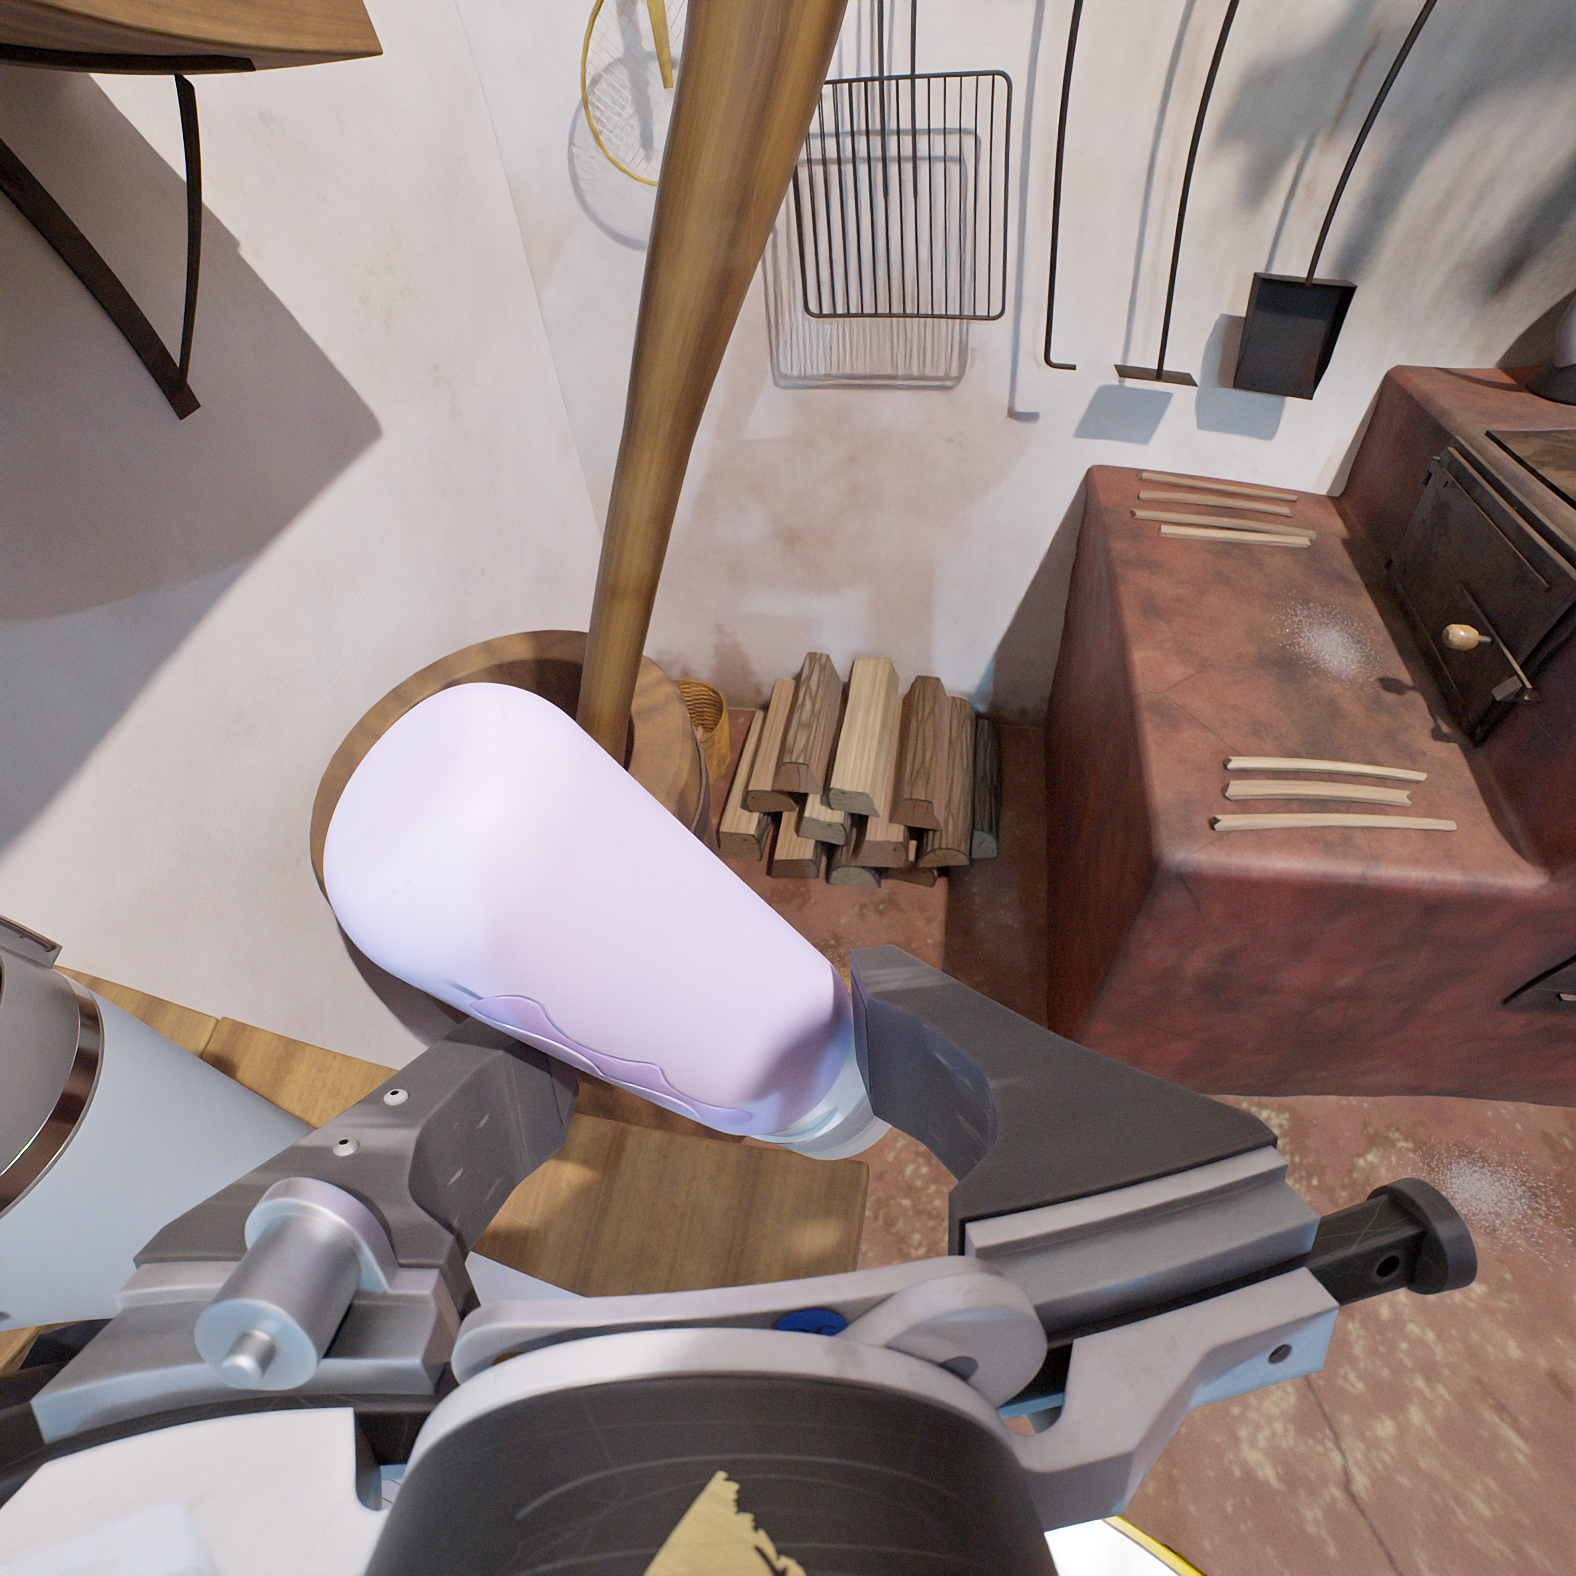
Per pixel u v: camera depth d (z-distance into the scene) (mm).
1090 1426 58
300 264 592
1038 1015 1180
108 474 461
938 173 813
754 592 1412
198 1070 203
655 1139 339
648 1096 135
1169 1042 940
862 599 1383
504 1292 297
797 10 214
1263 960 757
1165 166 747
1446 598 731
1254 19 649
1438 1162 931
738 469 1219
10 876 424
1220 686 784
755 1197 320
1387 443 871
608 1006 108
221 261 517
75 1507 58
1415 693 755
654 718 651
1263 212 759
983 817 1340
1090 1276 72
